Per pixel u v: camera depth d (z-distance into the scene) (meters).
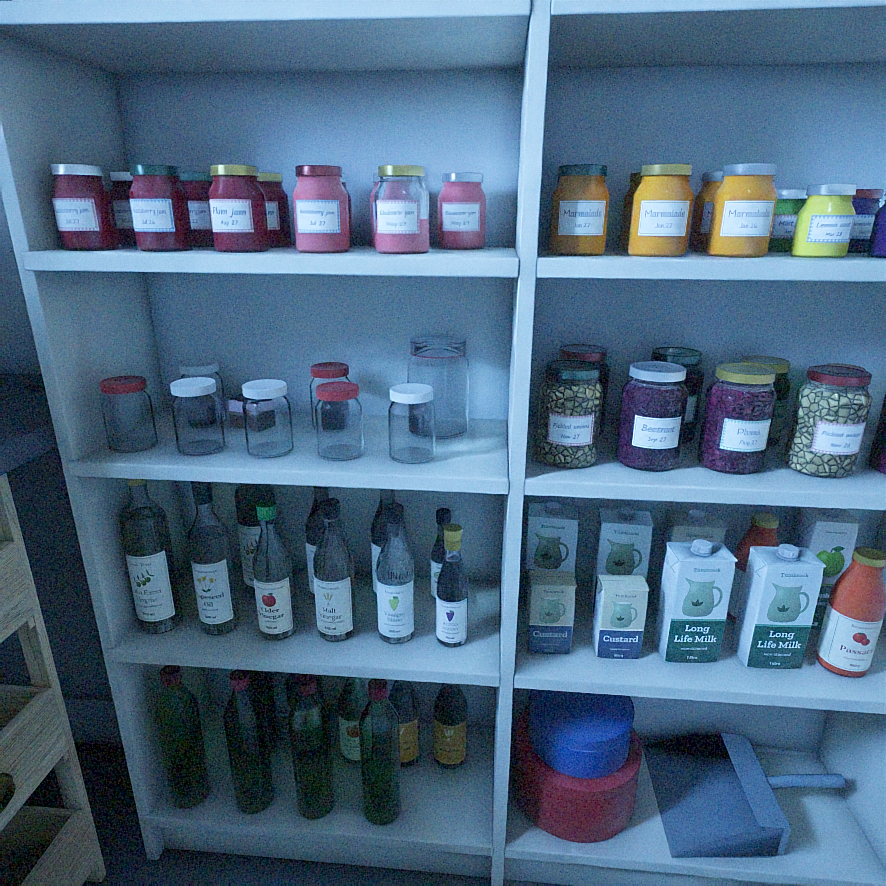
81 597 1.381
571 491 0.886
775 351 1.069
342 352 1.138
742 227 0.786
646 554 1.096
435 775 1.282
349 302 1.105
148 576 1.058
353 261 0.805
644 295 1.056
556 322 1.085
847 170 0.967
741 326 1.060
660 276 0.777
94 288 0.980
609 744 1.100
